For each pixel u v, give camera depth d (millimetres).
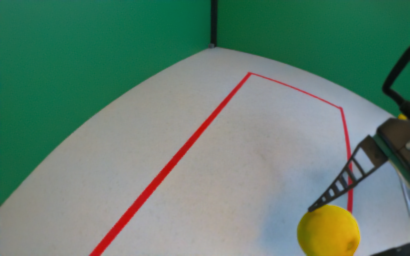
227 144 326
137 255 172
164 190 254
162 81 534
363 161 266
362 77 456
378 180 220
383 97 419
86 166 282
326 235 77
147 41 468
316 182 249
